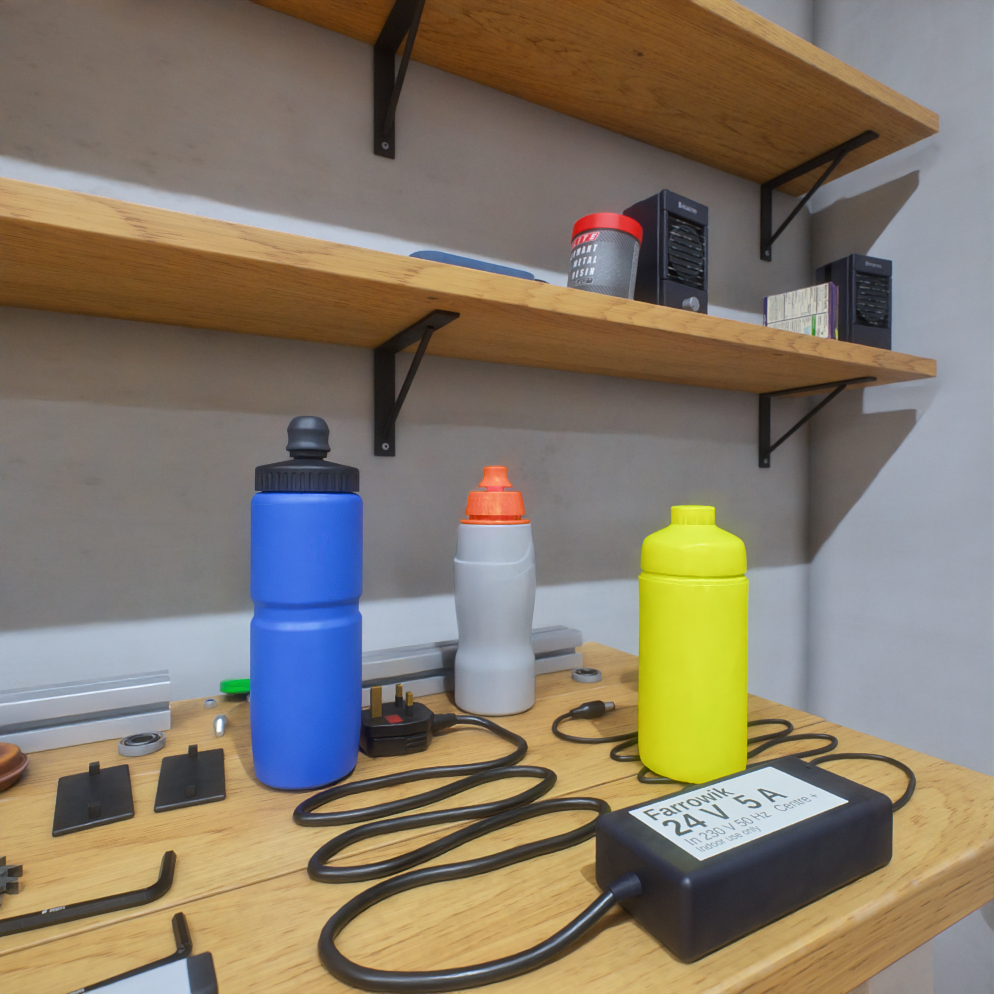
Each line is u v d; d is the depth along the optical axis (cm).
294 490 39.3
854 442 101.4
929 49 91.3
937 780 41.7
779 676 105.2
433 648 61.8
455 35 68.3
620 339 65.9
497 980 24.6
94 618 57.8
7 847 33.7
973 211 86.5
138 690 49.1
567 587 83.8
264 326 60.9
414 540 73.1
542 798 39.2
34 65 55.2
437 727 48.4
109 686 48.8
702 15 65.4
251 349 64.2
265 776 39.9
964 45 87.4
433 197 73.7
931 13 91.1
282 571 39.1
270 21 64.7
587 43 69.5
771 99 79.4
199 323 59.8
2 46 54.1
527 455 80.5
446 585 75.1
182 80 60.8
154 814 37.2
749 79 75.5
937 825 36.0
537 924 27.7
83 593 57.4
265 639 39.5
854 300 87.4
